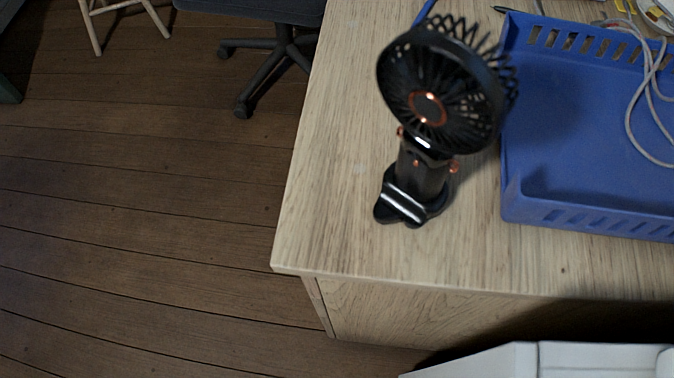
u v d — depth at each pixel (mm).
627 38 452
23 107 1481
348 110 485
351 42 535
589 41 527
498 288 383
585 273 384
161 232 1213
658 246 391
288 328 1075
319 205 431
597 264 387
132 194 1276
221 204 1248
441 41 243
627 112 453
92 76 1527
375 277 395
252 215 1227
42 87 1523
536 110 471
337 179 444
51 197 1285
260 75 1347
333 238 414
